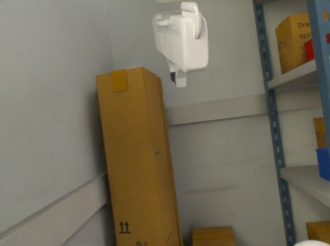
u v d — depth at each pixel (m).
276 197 1.009
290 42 0.840
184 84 0.440
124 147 0.706
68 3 0.722
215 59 1.044
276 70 1.010
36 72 0.520
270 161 1.013
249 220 1.024
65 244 0.542
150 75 0.758
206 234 0.918
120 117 0.709
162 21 0.392
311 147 0.991
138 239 0.699
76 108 0.683
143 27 1.088
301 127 0.997
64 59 0.651
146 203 0.691
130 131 0.701
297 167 0.944
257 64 1.021
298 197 0.998
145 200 0.691
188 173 1.059
